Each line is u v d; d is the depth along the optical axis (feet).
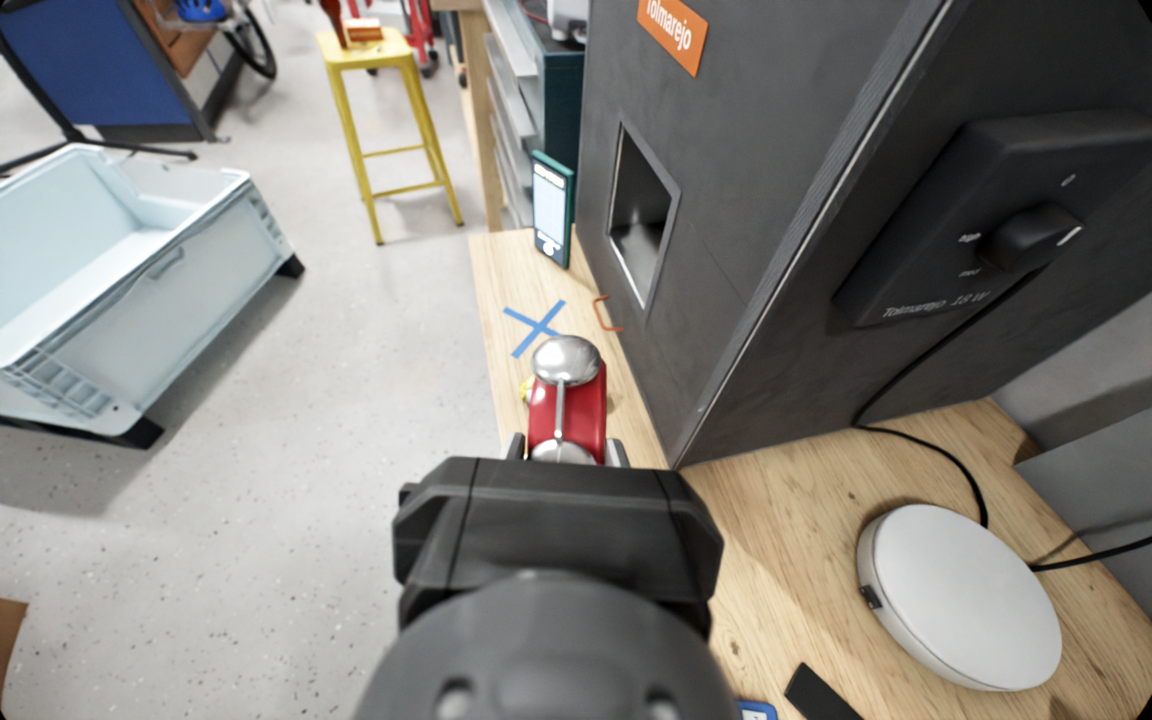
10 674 3.025
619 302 1.772
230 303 4.674
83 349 3.483
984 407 1.765
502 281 2.064
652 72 1.160
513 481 0.508
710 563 0.511
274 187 6.655
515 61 2.315
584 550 0.417
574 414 0.769
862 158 0.619
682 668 0.265
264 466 3.991
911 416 1.719
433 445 4.205
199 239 4.228
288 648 3.183
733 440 1.430
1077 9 0.532
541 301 1.997
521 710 0.213
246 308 5.141
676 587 0.380
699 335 1.151
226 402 4.371
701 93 0.953
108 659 3.113
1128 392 1.462
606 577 0.362
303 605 3.346
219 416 4.274
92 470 3.904
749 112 0.811
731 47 0.832
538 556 0.404
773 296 0.845
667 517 0.478
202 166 6.880
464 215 6.475
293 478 3.937
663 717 0.237
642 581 0.382
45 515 3.665
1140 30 0.574
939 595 1.216
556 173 1.774
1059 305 1.217
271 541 3.609
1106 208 0.891
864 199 0.695
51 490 3.787
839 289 0.867
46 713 2.918
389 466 4.052
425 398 4.520
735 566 1.343
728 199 0.922
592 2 1.506
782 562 1.358
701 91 0.952
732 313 0.980
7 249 4.303
